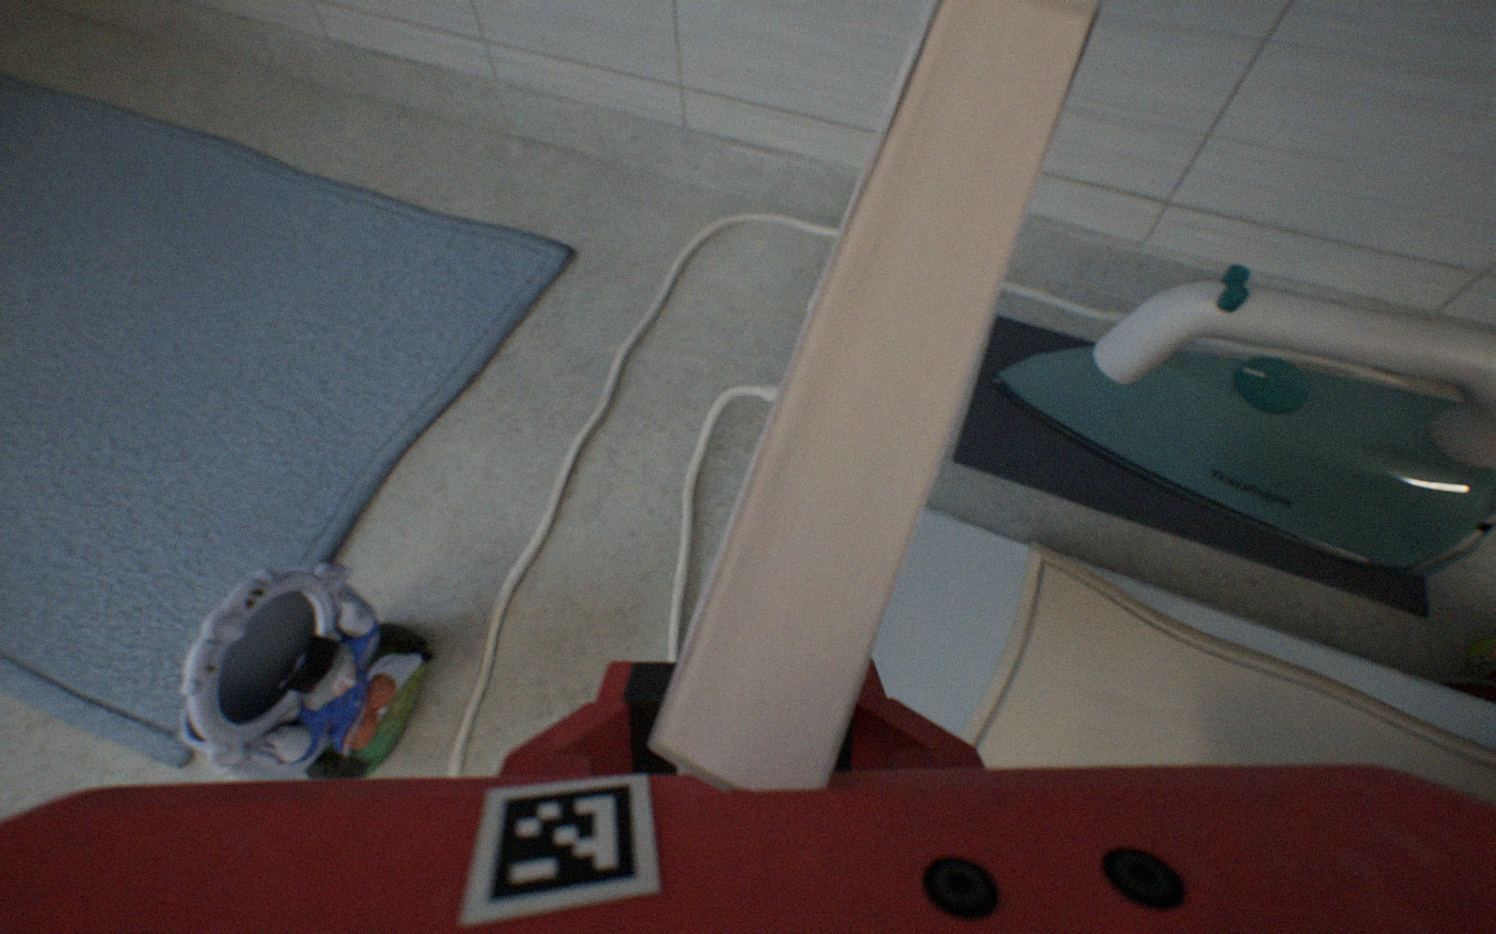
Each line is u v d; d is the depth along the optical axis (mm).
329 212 653
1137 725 331
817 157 621
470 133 723
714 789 96
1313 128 461
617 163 695
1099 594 365
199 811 93
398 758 410
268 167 687
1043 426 523
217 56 799
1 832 91
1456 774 321
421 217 648
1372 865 84
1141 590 367
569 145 701
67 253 626
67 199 664
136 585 463
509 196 670
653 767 136
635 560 475
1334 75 436
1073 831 88
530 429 530
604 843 86
